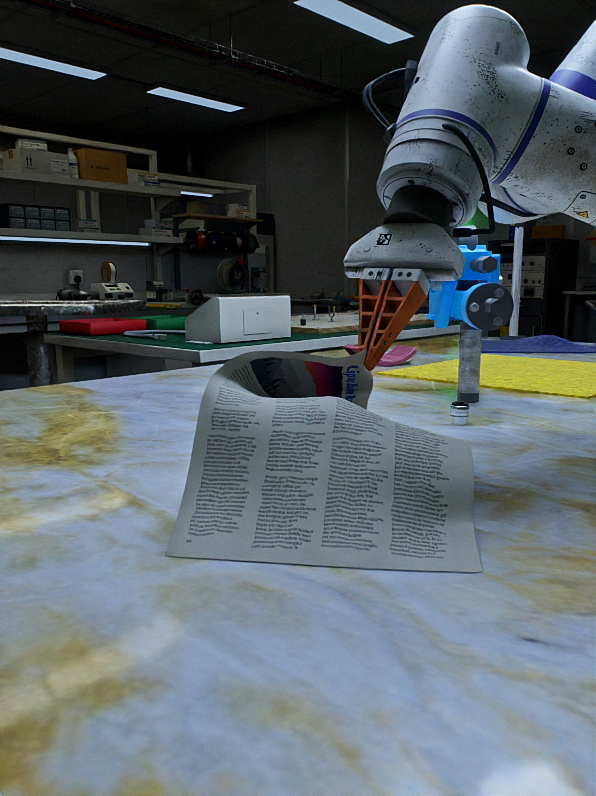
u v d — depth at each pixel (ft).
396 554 1.422
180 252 15.634
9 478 2.049
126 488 1.944
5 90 22.713
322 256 26.066
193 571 1.387
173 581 1.341
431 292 3.526
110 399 3.409
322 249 26.016
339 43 18.355
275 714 0.929
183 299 13.668
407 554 1.424
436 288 3.302
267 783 0.802
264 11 16.147
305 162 25.997
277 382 1.905
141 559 1.448
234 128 28.455
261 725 0.906
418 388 3.704
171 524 1.655
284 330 6.111
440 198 1.890
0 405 3.260
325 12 15.857
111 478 2.044
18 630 1.156
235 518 1.513
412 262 1.847
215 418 1.654
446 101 1.895
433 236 1.844
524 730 0.894
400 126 1.970
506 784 0.798
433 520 1.501
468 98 1.896
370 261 1.922
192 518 1.525
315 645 1.104
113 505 1.798
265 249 17.614
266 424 1.636
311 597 1.271
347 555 1.417
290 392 1.938
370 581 1.337
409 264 1.862
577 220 19.234
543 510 1.742
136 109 25.299
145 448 2.408
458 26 1.995
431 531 1.482
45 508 1.777
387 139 2.011
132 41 18.124
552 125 1.936
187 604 1.246
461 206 1.920
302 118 25.792
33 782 0.806
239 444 1.614
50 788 0.796
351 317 8.475
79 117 26.494
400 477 1.542
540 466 2.151
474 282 3.274
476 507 1.767
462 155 1.864
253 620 1.186
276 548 1.447
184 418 2.929
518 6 15.937
